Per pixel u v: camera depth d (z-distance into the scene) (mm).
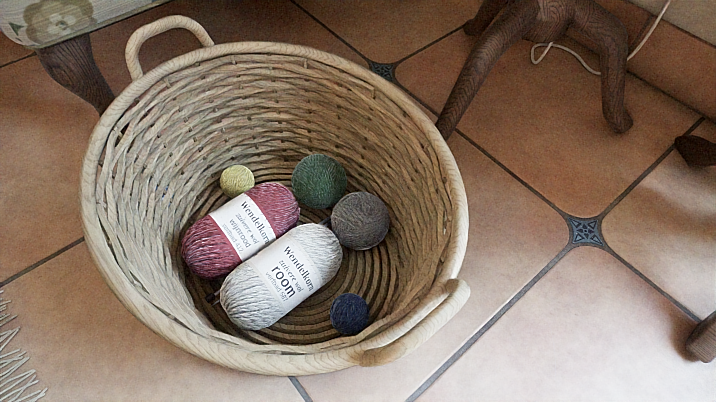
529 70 854
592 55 884
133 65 517
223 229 539
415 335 322
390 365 543
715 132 774
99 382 524
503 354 554
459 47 888
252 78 588
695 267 627
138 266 443
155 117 546
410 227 559
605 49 646
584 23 624
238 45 565
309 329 554
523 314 583
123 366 535
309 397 522
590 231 656
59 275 597
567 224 664
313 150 677
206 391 521
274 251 526
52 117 756
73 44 571
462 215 429
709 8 708
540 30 626
